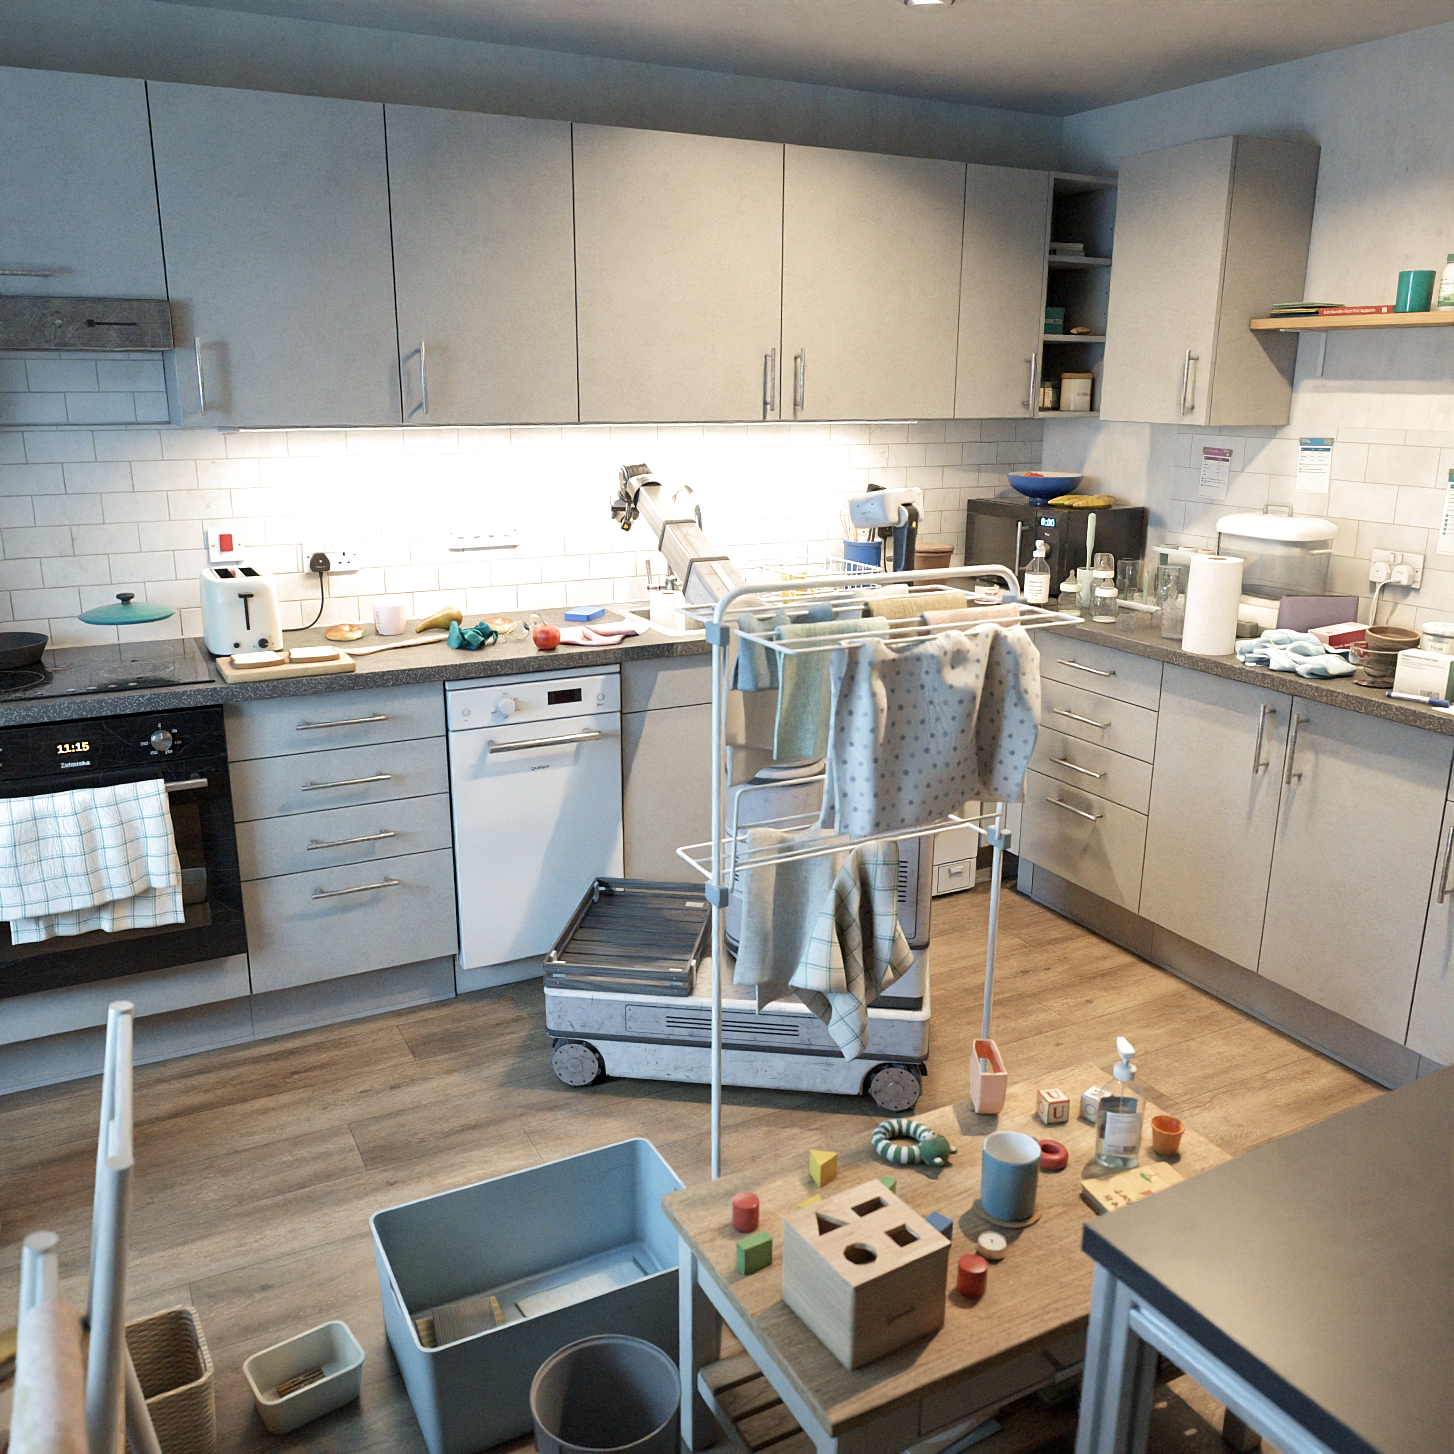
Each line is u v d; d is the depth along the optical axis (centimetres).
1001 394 386.8
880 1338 151.2
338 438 330.6
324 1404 194.6
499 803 313.5
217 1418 194.8
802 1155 192.0
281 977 299.5
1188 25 304.2
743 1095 284.6
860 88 373.8
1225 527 336.8
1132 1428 121.1
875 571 363.0
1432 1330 104.4
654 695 328.0
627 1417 178.1
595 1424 178.1
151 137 269.1
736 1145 266.0
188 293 277.8
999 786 198.7
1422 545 319.3
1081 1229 175.5
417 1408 192.3
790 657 190.8
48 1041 284.4
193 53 295.3
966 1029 314.1
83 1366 145.1
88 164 263.3
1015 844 388.3
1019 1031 313.3
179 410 284.4
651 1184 229.2
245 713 281.1
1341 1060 299.3
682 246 328.1
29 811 254.6
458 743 304.7
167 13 291.0
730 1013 274.7
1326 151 330.6
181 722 271.1
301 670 282.2
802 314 348.9
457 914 319.0
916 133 388.8
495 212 304.1
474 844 313.0
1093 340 399.9
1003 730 195.5
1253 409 343.0
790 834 231.8
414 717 299.5
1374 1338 103.5
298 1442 190.6
